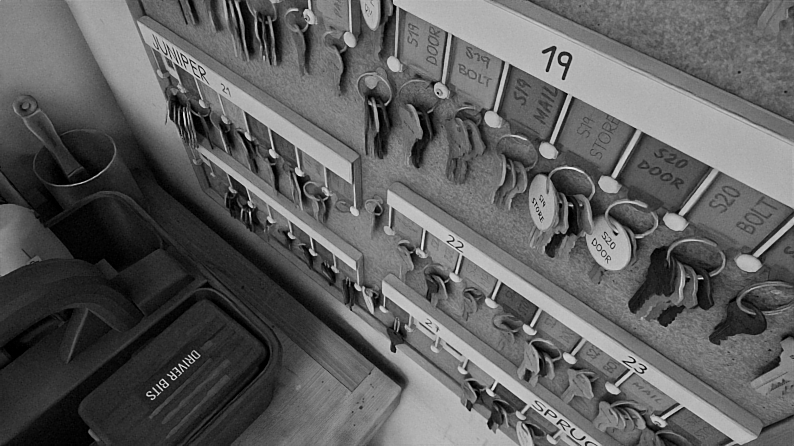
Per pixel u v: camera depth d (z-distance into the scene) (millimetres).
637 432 398
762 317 246
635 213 268
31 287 459
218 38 439
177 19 466
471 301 426
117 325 555
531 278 351
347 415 659
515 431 545
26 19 629
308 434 644
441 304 479
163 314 584
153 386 532
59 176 750
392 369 726
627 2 206
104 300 516
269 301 743
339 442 640
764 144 194
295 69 392
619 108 223
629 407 382
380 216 449
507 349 450
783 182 198
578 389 400
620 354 330
